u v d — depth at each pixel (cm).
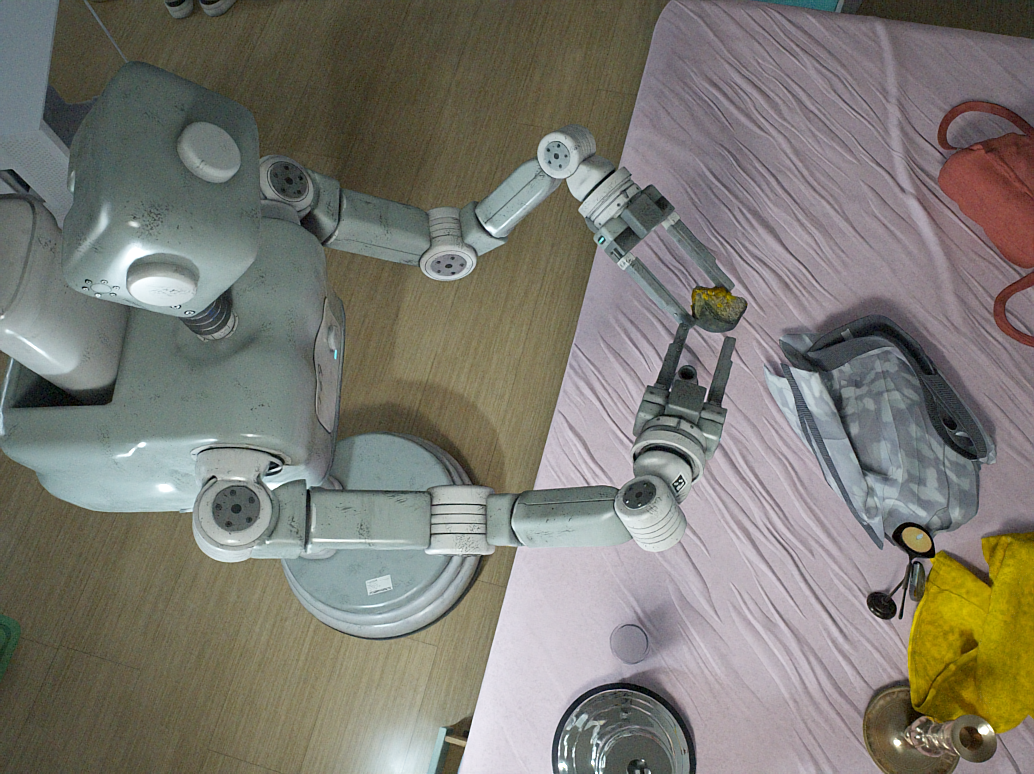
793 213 134.5
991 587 108.5
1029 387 120.5
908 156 136.4
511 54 223.5
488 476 180.0
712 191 137.3
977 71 142.1
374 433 166.7
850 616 110.7
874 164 136.8
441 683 164.9
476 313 195.1
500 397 186.7
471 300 196.5
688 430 77.6
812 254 131.6
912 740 98.0
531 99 217.3
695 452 76.4
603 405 124.7
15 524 184.5
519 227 203.0
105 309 81.1
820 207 134.5
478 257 200.7
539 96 217.5
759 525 116.3
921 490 110.8
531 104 216.7
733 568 114.6
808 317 127.5
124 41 236.5
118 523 182.7
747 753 105.8
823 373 121.5
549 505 79.2
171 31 236.5
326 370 91.3
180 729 165.5
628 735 79.4
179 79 60.5
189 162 57.4
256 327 81.4
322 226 93.4
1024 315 124.8
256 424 77.2
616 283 132.3
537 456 180.8
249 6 237.8
